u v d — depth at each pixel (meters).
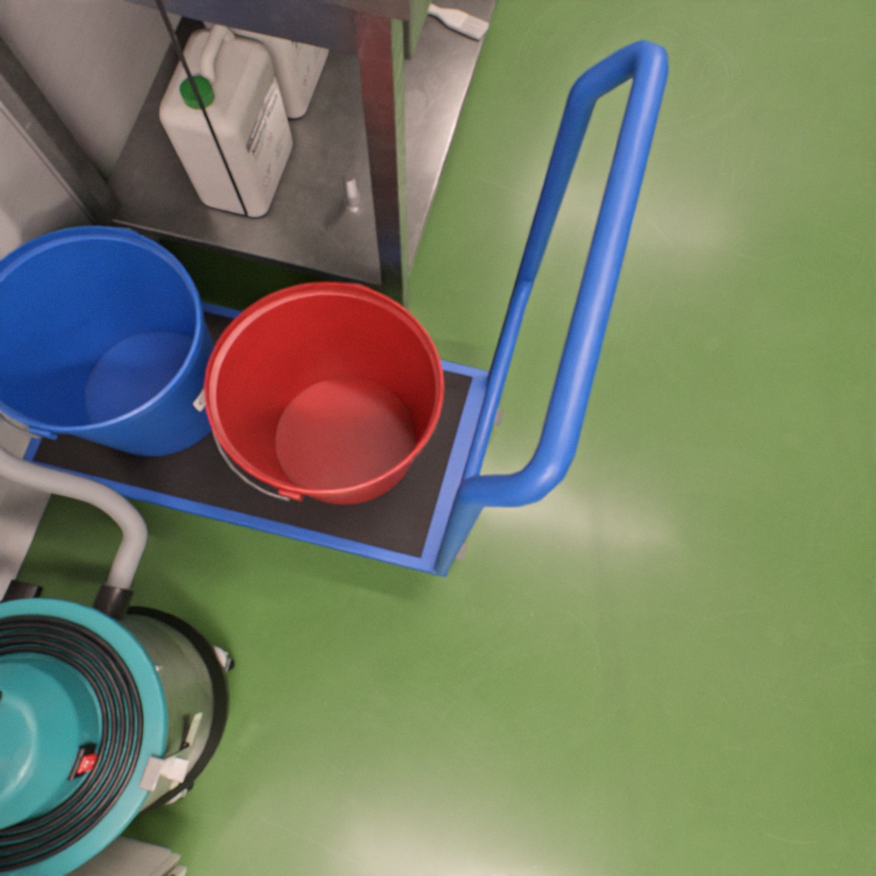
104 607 1.058
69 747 0.856
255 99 1.136
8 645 0.940
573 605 1.373
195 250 1.554
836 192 1.606
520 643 1.354
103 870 1.048
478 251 1.561
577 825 1.276
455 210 1.586
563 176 0.707
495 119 1.645
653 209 1.591
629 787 1.293
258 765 1.296
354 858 1.259
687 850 1.268
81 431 0.970
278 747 1.304
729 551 1.402
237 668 1.338
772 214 1.591
